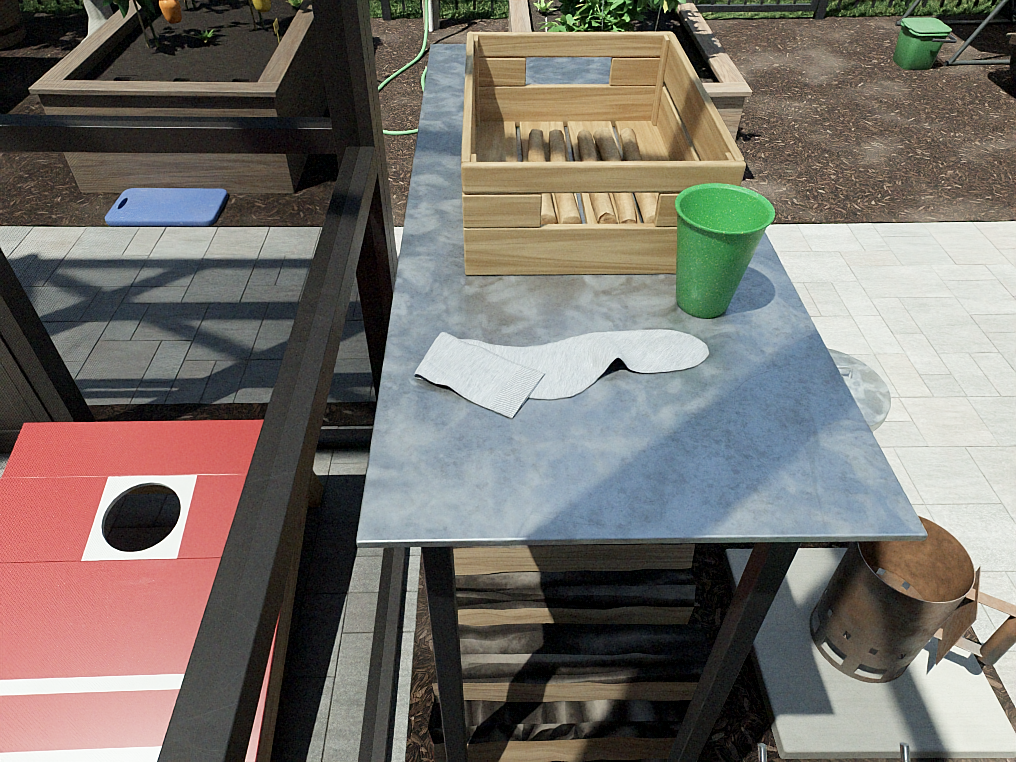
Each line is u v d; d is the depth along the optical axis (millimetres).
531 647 936
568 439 577
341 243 1063
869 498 537
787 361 648
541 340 667
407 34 4305
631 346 658
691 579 1015
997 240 2718
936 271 2571
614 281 735
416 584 1647
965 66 3971
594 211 797
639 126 982
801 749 1360
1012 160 3174
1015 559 1714
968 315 2388
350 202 1150
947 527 1777
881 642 1357
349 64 1199
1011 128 3407
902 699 1430
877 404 1582
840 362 1666
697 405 607
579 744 959
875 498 538
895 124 3443
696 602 1615
